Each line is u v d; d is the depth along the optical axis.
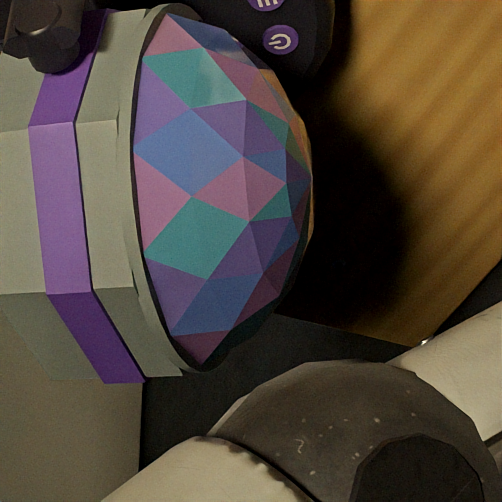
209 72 0.302
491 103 0.450
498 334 0.115
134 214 0.285
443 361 0.112
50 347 0.316
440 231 0.507
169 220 0.289
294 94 0.412
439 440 0.102
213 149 0.294
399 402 0.104
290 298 0.542
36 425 0.967
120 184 0.285
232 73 0.307
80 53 0.303
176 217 0.289
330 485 0.099
